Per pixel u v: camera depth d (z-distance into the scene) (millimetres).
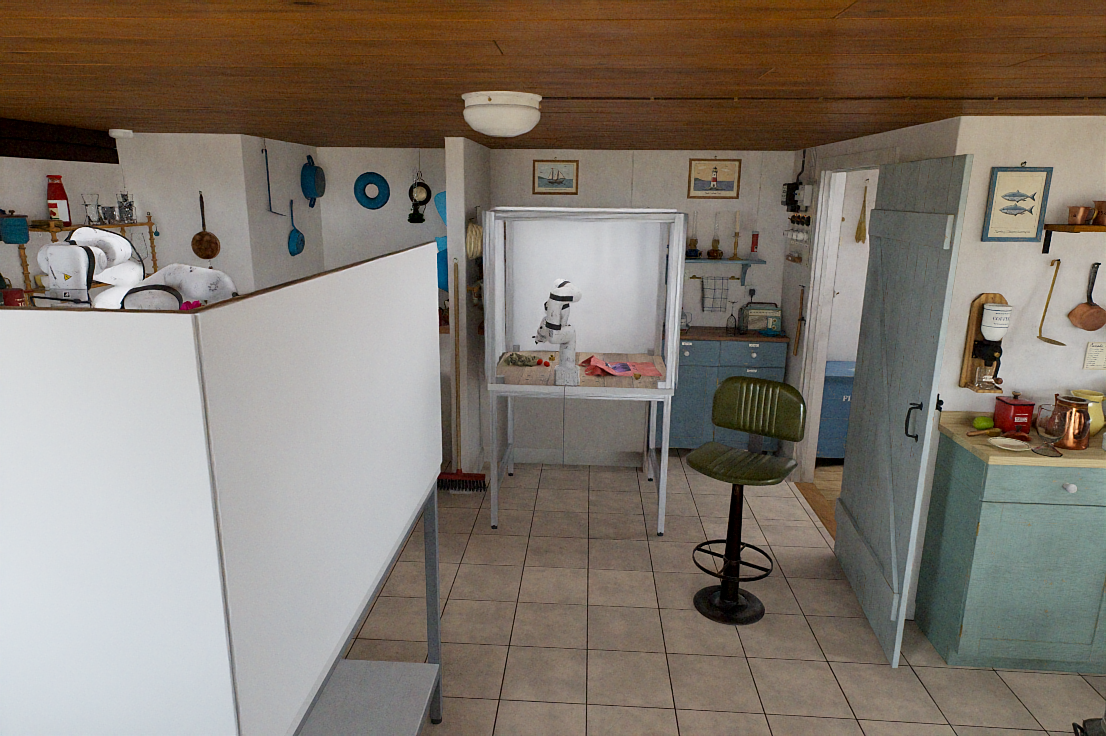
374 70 1675
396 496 1667
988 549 2505
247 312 926
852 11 1093
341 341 1274
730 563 2965
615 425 4411
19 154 3112
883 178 2999
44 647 929
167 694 935
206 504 865
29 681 944
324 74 1744
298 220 4438
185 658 920
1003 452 2443
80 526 883
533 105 2051
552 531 3690
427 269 1915
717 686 2547
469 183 3884
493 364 3483
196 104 2426
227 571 894
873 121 2704
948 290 2306
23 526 888
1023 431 2626
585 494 4147
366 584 1459
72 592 907
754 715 2409
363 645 2752
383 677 2227
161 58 1570
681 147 4288
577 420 4418
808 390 4224
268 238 4033
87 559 894
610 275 4112
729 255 4707
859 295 4719
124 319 815
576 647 2753
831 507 4017
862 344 3179
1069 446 2469
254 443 955
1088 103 2156
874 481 2928
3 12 1181
